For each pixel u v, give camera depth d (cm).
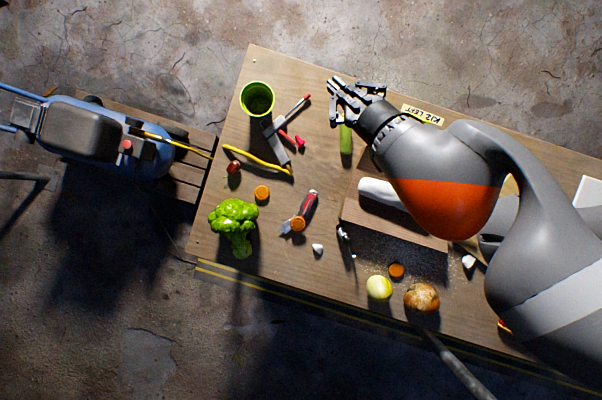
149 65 161.2
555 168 85.5
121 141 106.0
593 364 26.1
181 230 167.2
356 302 88.0
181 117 162.7
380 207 84.6
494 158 35.3
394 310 88.2
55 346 171.4
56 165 164.6
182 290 169.5
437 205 38.2
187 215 166.6
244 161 85.2
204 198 85.9
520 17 159.9
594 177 85.7
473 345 171.2
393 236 86.8
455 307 88.2
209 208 86.1
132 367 172.4
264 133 82.3
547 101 162.9
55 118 96.1
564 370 29.0
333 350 172.0
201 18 159.7
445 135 39.1
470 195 36.4
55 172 163.9
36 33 160.0
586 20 160.1
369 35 160.4
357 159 85.3
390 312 88.3
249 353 172.0
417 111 84.3
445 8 159.6
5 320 170.4
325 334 171.4
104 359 172.0
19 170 164.8
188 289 169.4
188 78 161.7
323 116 84.4
